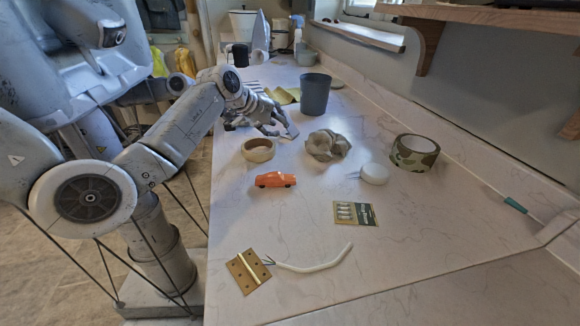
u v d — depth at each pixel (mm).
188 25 1950
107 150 552
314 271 353
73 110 384
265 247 384
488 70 529
